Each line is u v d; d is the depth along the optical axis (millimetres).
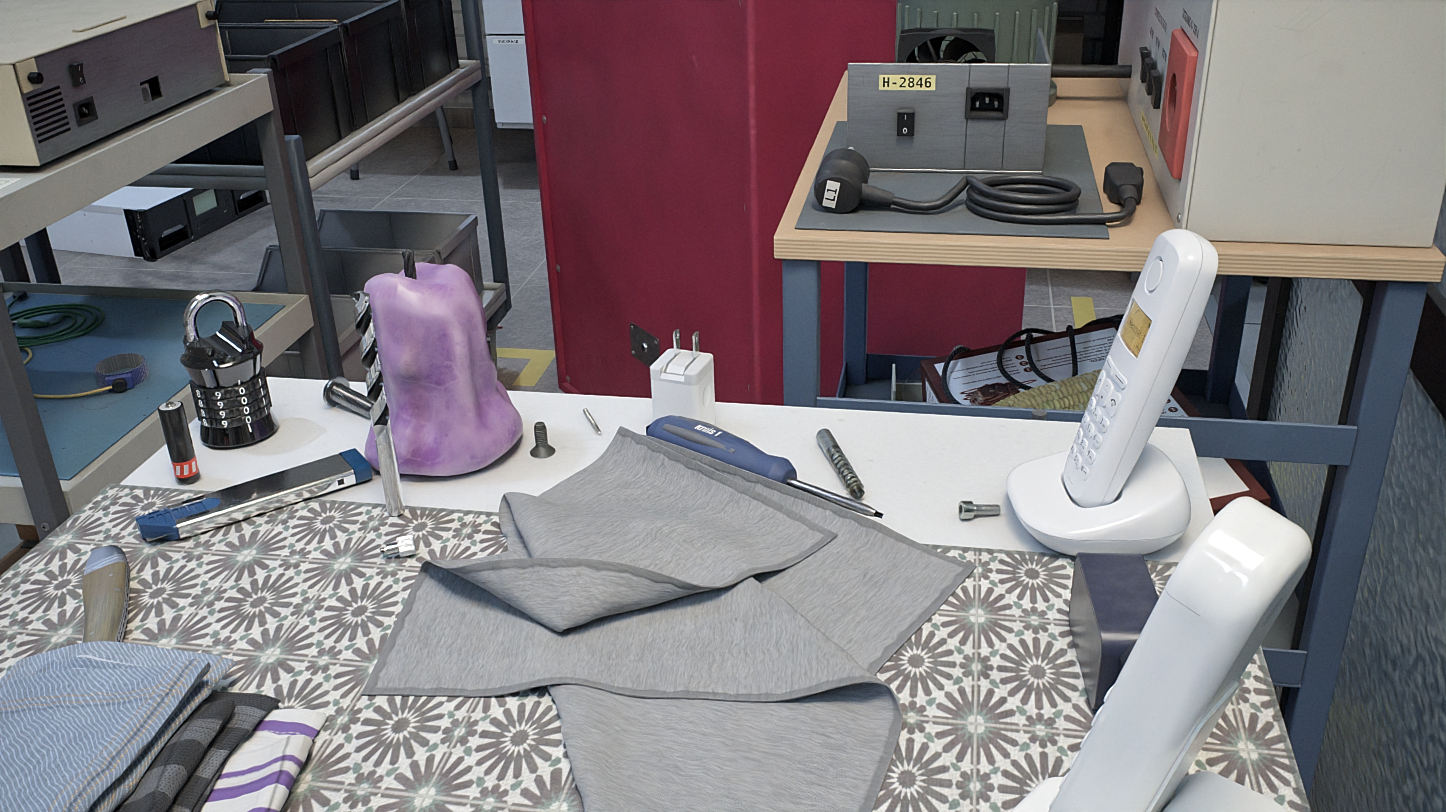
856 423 803
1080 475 666
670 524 671
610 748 537
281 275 2329
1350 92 795
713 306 1824
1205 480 1017
